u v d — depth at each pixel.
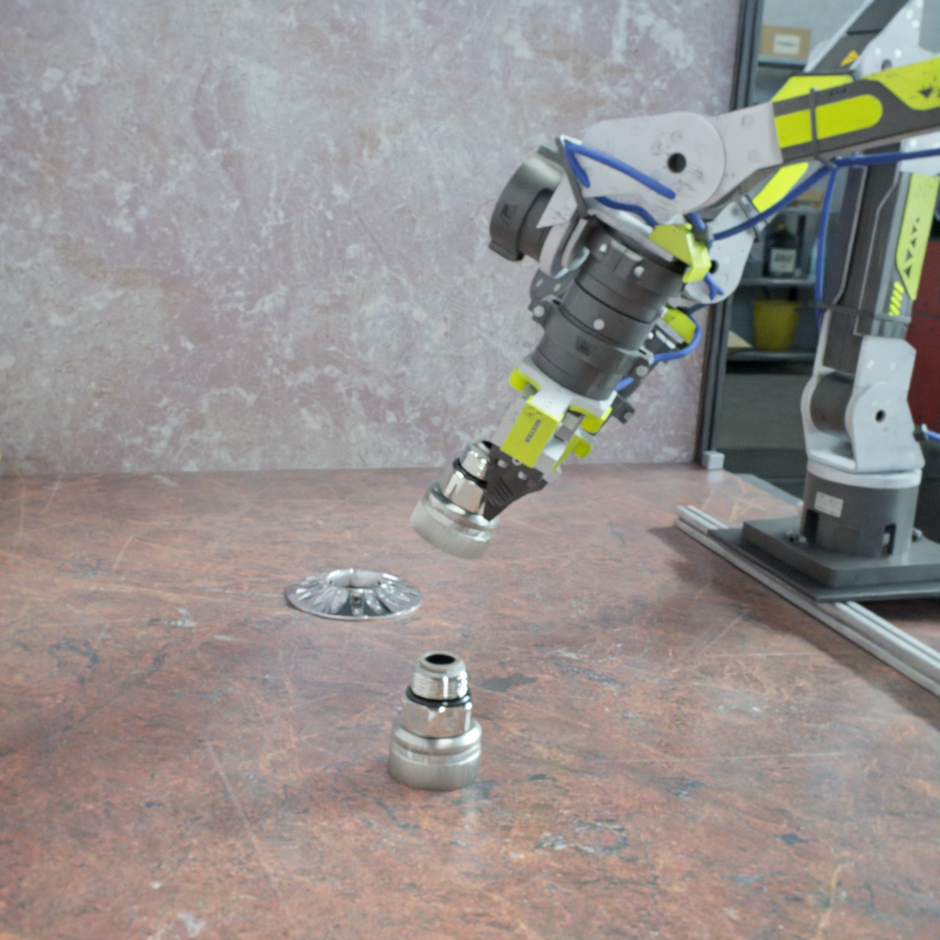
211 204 1.347
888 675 0.963
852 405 1.080
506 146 1.425
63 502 1.267
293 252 1.384
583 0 1.410
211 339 1.381
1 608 0.987
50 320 1.327
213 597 1.038
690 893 0.664
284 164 1.359
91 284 1.331
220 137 1.333
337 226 1.391
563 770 0.786
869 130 0.693
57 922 0.608
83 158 1.299
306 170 1.367
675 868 0.686
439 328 1.453
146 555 1.128
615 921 0.636
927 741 0.856
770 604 1.101
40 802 0.713
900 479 1.098
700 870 0.685
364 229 1.401
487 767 0.784
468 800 0.743
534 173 0.784
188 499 1.303
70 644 0.928
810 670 0.963
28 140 1.279
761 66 7.084
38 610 0.988
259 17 1.315
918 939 0.636
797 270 7.207
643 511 1.361
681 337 0.999
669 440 1.576
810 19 7.248
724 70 1.479
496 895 0.651
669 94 1.466
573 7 1.409
